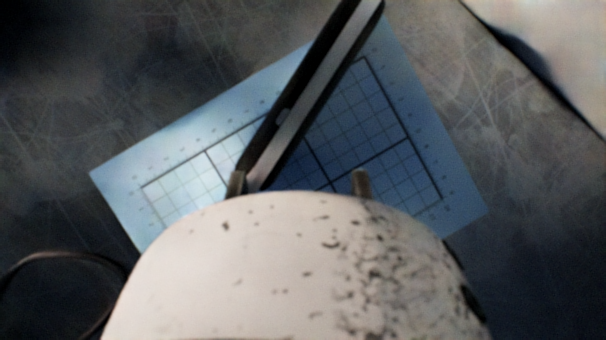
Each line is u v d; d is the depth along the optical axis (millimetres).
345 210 73
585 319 230
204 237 69
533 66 214
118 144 207
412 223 78
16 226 209
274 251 63
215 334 52
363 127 209
